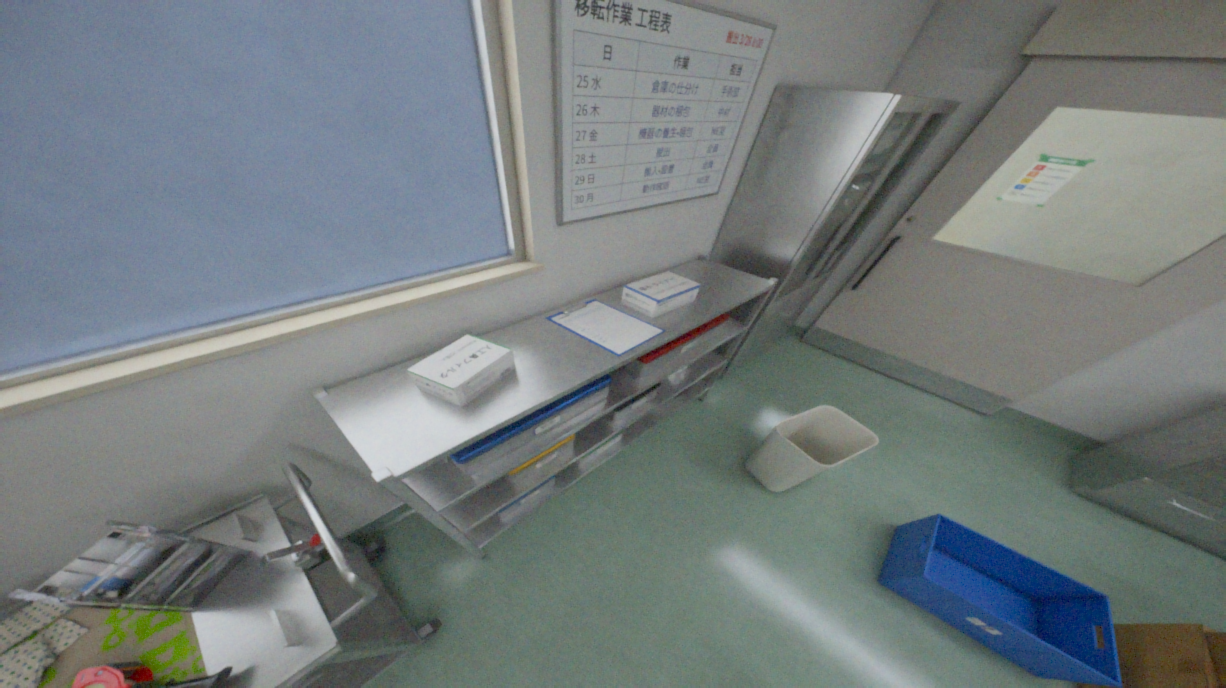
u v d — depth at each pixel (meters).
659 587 1.433
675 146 1.124
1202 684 1.045
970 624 1.318
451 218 0.908
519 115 0.778
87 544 0.799
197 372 0.709
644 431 1.843
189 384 0.714
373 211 0.784
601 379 1.168
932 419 2.293
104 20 0.448
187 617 0.712
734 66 1.056
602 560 1.501
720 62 1.012
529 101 0.765
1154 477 1.620
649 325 1.178
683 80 0.972
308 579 0.780
